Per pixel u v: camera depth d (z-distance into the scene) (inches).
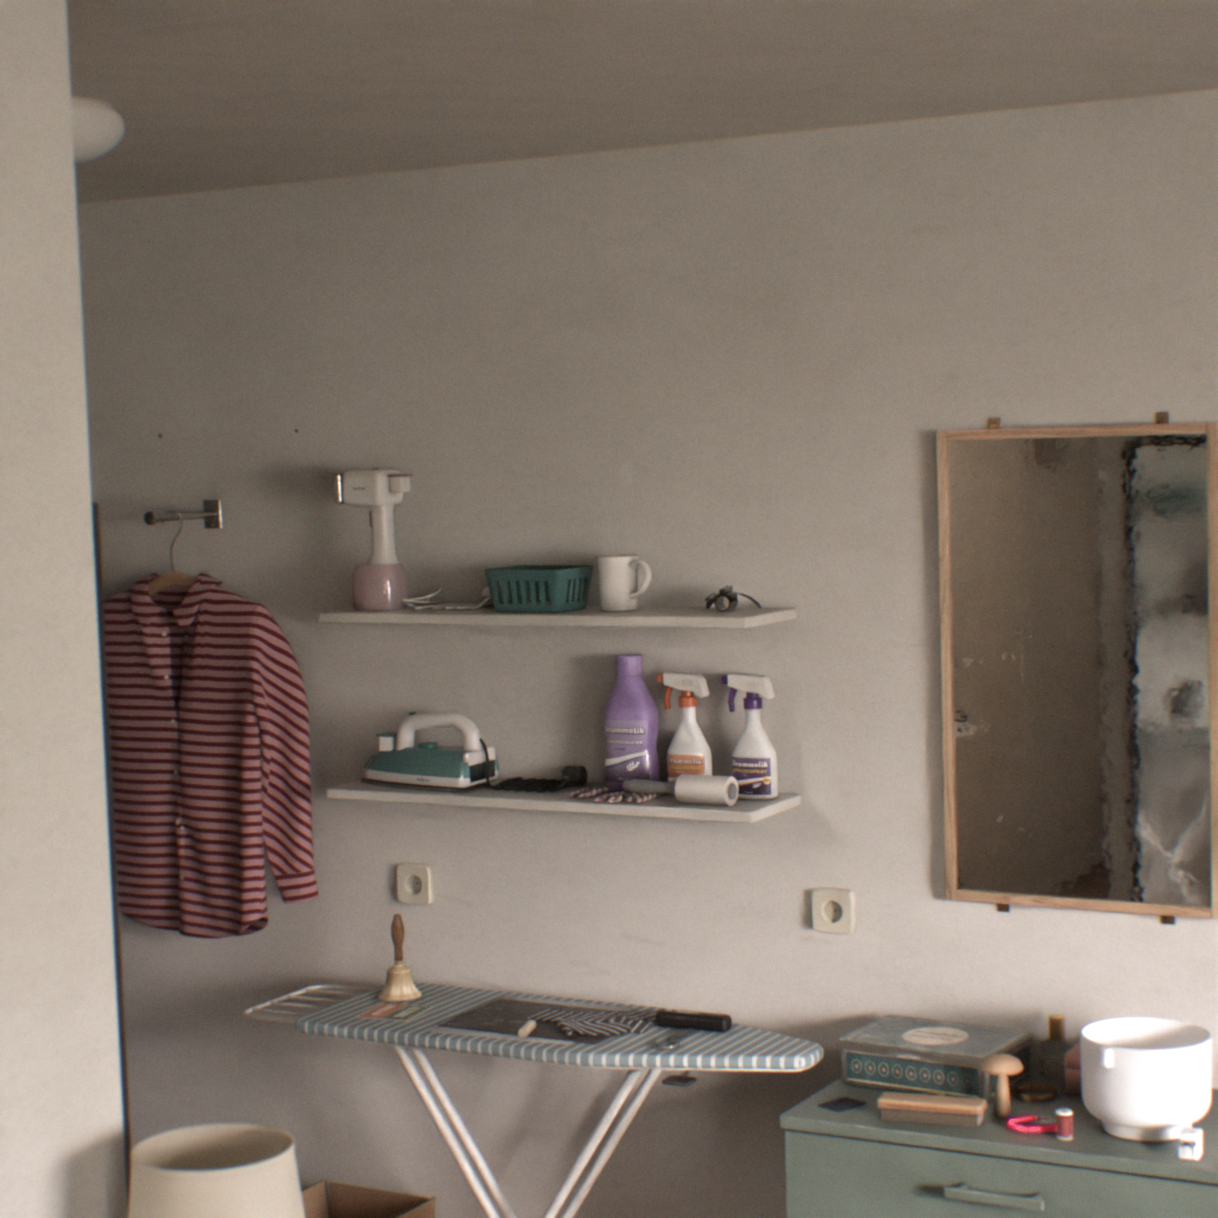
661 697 171.07
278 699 182.60
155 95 136.22
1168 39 127.78
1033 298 154.65
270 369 185.70
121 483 194.25
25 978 82.97
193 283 188.69
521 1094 180.22
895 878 163.26
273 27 115.51
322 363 183.19
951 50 129.16
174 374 190.48
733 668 167.97
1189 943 153.41
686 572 169.13
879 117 155.85
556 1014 167.56
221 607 182.53
